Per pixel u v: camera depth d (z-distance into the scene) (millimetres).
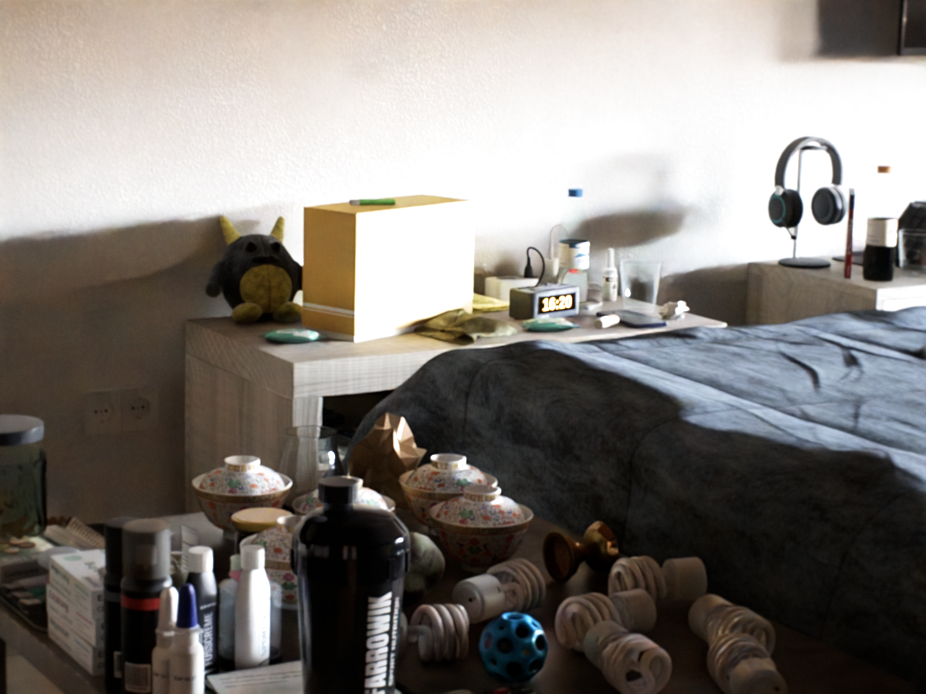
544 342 2936
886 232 4052
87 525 2416
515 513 2262
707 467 2407
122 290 3684
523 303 3777
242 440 3560
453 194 4006
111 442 3724
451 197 3770
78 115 3585
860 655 2137
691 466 2428
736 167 4355
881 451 2331
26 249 3578
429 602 2171
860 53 4477
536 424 2708
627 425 2564
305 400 3391
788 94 4394
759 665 1852
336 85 3834
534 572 2127
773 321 4284
